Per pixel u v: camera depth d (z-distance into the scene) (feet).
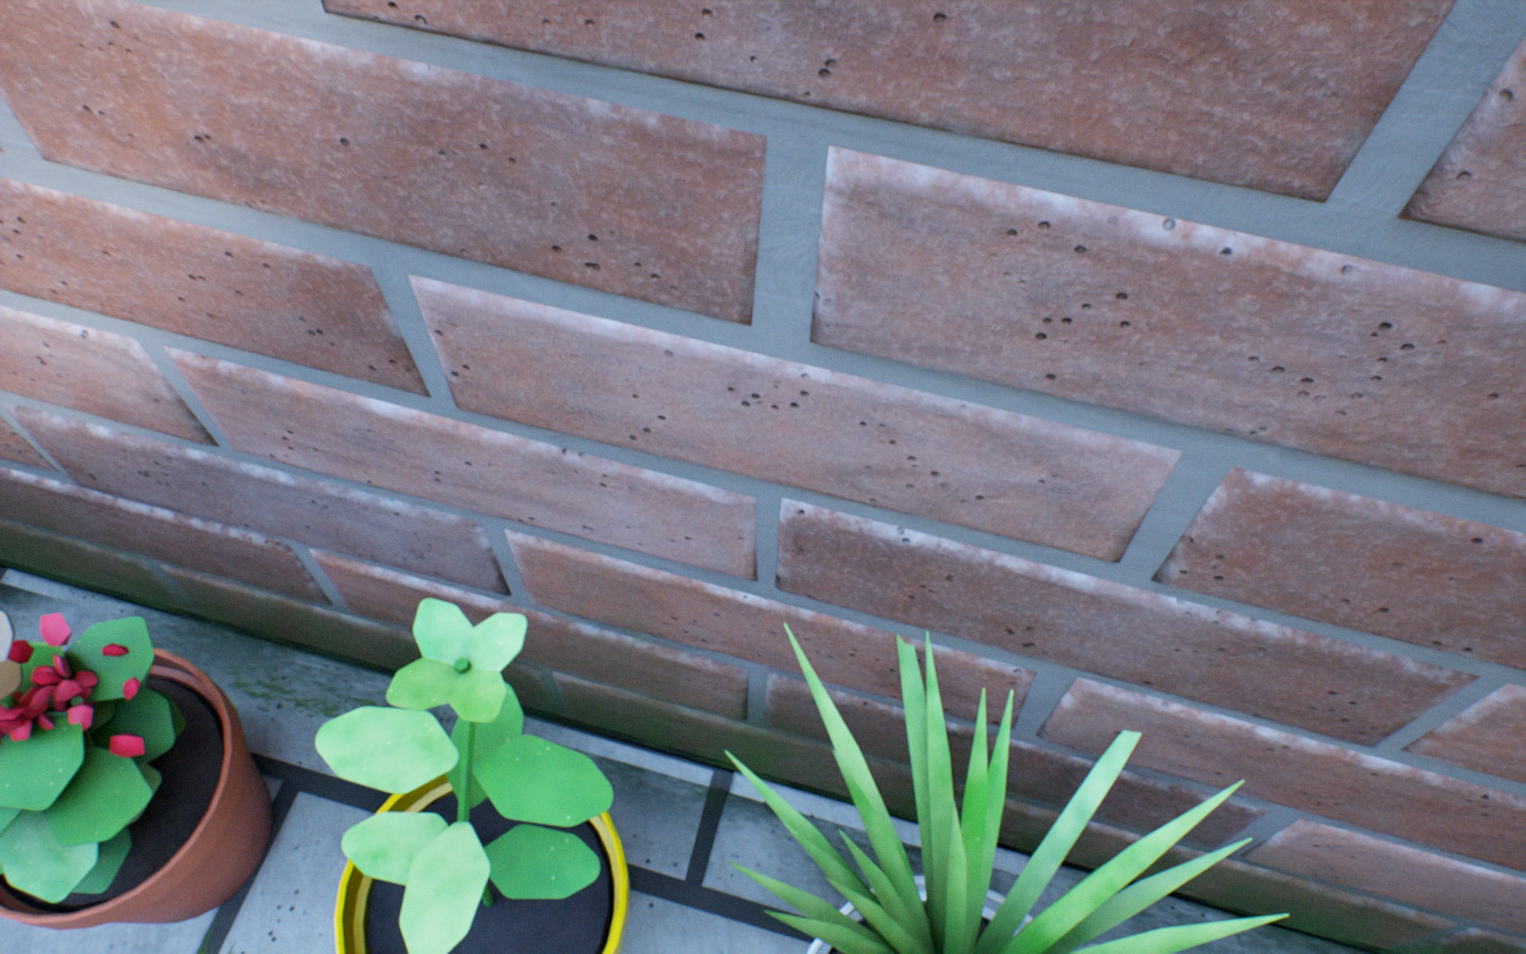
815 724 1.694
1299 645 1.124
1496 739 1.179
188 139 0.942
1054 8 0.631
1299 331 0.776
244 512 1.611
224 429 1.392
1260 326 0.782
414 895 1.244
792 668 1.540
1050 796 1.681
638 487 1.230
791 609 1.395
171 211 1.047
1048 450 0.974
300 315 1.132
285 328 1.161
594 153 0.828
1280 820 1.536
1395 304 0.734
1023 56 0.662
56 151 1.006
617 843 1.597
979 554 1.155
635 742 2.013
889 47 0.680
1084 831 1.760
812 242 0.849
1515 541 0.906
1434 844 1.437
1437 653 1.083
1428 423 0.815
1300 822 1.515
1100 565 1.119
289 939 1.852
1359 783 1.348
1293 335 0.780
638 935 1.865
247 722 2.042
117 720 1.495
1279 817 1.528
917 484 1.075
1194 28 0.619
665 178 0.830
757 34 0.697
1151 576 1.110
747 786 1.992
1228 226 0.731
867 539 1.183
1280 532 0.978
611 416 1.123
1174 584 1.094
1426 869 1.518
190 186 0.996
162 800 1.672
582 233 0.907
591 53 0.744
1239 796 1.506
